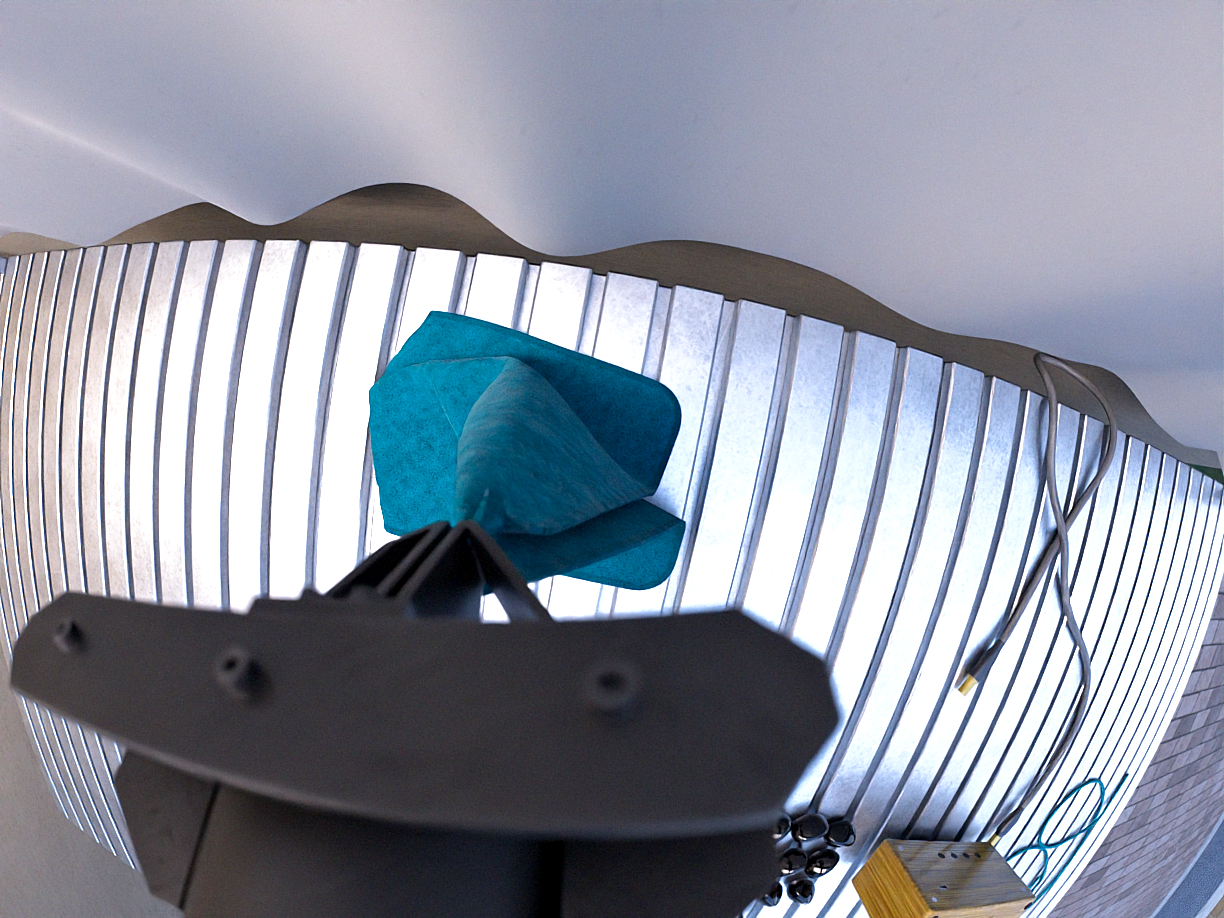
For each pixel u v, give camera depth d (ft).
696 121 0.475
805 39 0.311
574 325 0.946
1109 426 0.934
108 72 0.316
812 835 0.999
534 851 0.184
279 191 0.805
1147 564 0.970
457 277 0.945
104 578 1.050
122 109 0.391
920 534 0.980
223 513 1.025
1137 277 0.364
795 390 0.949
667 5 0.280
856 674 1.015
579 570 0.990
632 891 0.169
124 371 0.975
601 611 1.048
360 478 0.988
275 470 0.992
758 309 0.934
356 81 0.489
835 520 0.976
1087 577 0.979
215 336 0.961
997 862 0.931
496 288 0.941
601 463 0.745
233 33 0.362
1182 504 0.944
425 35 0.295
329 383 1.007
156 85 0.391
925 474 1.000
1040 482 0.978
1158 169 0.217
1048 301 0.560
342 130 0.668
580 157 0.527
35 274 0.945
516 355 0.947
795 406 0.953
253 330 0.958
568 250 0.893
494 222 0.894
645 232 0.863
